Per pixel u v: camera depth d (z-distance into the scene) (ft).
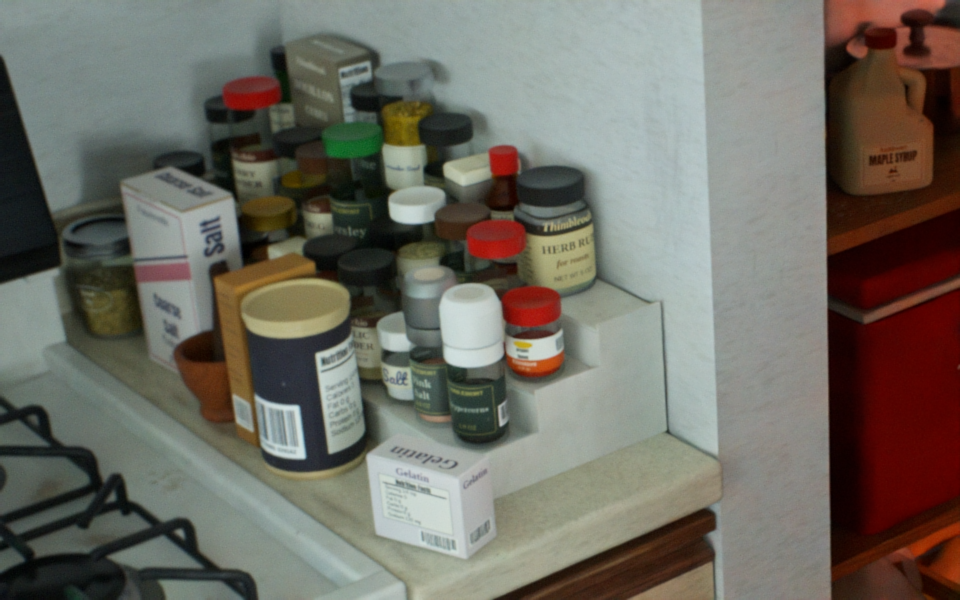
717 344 5.771
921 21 8.447
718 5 5.388
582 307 5.897
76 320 6.800
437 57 6.382
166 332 6.396
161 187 6.235
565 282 5.929
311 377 5.713
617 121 5.781
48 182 6.732
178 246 6.158
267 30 7.044
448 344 5.587
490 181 6.112
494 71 6.168
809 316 5.961
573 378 5.759
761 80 5.562
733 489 5.994
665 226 5.764
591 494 5.733
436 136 6.156
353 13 6.680
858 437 8.187
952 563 9.816
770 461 6.052
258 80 6.656
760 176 5.670
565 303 5.924
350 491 5.781
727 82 5.490
